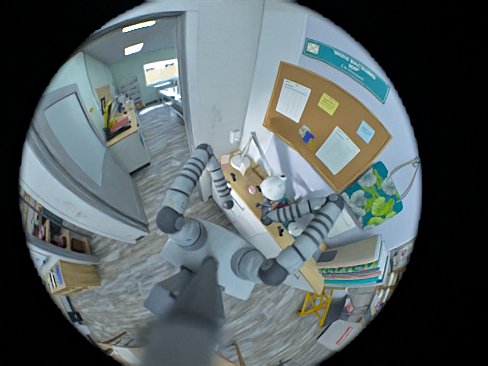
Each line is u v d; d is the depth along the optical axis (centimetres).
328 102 33.4
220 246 56.7
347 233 51.3
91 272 83.2
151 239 146.3
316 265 62.2
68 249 58.0
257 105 75.3
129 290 98.2
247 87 67.8
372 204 27.9
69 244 62.8
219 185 69.6
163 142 256.6
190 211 173.8
